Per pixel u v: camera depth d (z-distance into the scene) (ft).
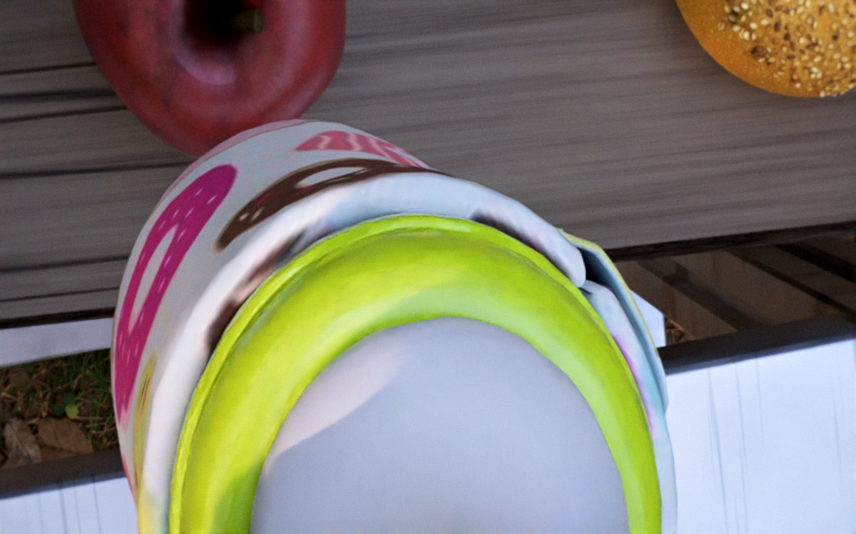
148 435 1.013
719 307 3.066
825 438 2.203
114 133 2.009
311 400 0.921
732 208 2.054
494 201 1.023
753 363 2.193
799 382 2.197
